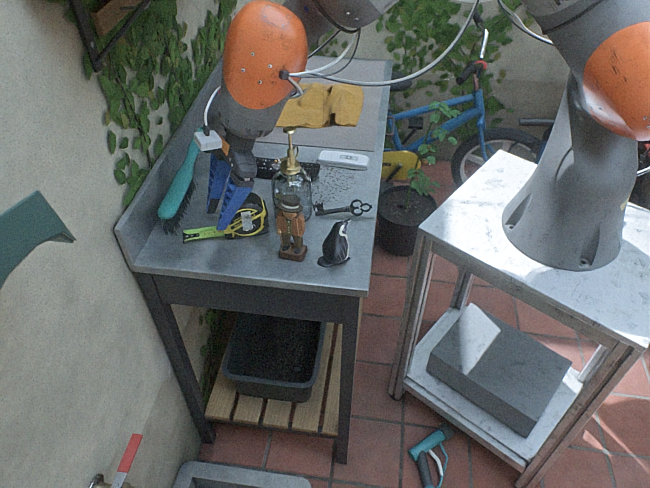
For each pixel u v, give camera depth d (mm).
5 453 683
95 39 781
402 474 1476
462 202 1164
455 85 2253
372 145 1213
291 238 997
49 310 743
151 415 1147
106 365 923
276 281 923
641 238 1080
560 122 950
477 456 1512
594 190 919
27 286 691
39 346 729
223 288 984
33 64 660
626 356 939
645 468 1488
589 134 920
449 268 2035
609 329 922
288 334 1579
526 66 2148
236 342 1433
